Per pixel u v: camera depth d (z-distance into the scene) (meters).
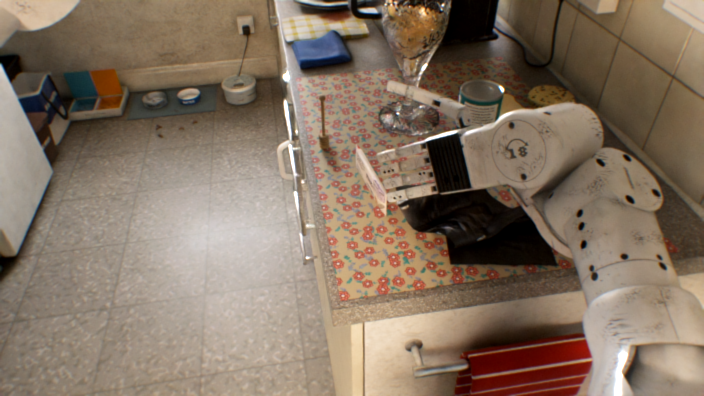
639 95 0.922
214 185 2.380
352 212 0.843
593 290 0.459
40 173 2.296
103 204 2.303
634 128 0.945
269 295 1.879
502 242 0.777
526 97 1.103
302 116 1.079
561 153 0.507
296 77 1.212
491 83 0.937
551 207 0.543
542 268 0.739
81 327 1.800
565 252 0.541
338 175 0.920
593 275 0.464
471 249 0.766
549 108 0.544
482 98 0.898
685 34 0.805
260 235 2.118
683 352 0.394
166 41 2.943
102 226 2.193
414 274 0.738
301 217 1.117
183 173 2.458
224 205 2.270
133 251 2.073
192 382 1.626
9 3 0.243
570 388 0.793
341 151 0.975
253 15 2.925
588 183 0.501
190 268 1.993
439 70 1.211
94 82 2.891
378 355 0.784
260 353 1.696
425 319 0.744
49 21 0.264
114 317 1.828
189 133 2.723
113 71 2.866
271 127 2.741
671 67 0.840
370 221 0.826
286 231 2.131
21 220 2.084
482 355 0.741
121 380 1.640
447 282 0.725
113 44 2.909
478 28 1.272
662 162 0.887
